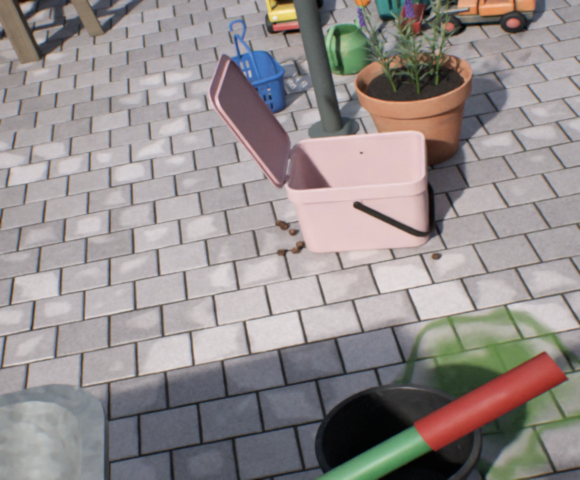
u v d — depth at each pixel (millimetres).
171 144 2367
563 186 1959
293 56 2643
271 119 1878
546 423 1480
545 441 1447
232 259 1941
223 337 1755
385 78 2067
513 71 2377
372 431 1384
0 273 2033
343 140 1913
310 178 1984
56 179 2313
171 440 1572
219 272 1913
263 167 1752
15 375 1763
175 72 2682
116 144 2403
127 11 3108
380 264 1852
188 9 3035
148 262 1979
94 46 2920
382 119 2015
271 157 1813
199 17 2968
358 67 2481
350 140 1912
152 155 2331
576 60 2371
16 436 900
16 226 2173
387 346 1667
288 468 1485
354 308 1764
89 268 1996
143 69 2732
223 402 1622
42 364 1776
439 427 912
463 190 2004
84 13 2921
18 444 903
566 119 2166
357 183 1991
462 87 1949
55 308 1906
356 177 1980
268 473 1484
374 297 1777
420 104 1931
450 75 2028
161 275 1942
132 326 1822
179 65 2716
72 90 2695
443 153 2079
